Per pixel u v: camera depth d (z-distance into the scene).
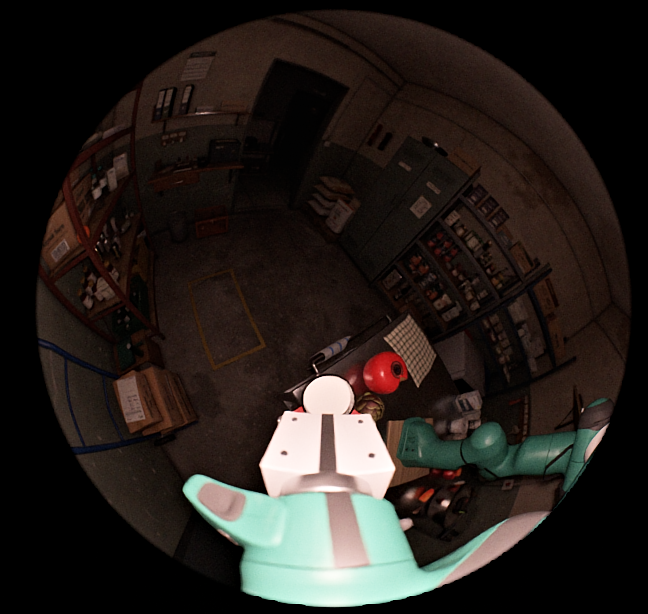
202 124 0.604
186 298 1.163
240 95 0.532
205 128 0.666
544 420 0.398
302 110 2.936
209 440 0.755
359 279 2.250
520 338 0.979
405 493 0.363
